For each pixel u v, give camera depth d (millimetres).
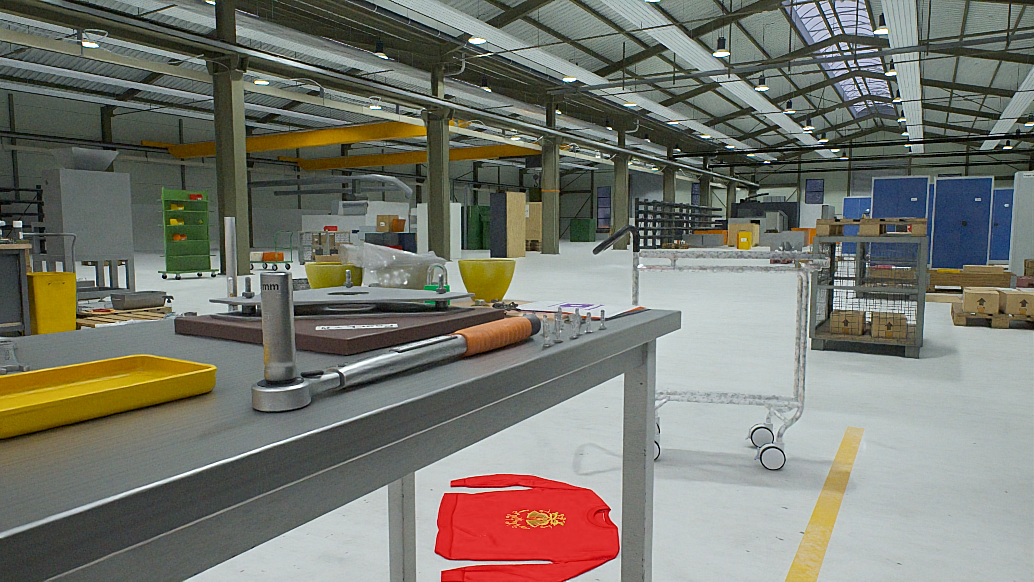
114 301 7380
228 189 15172
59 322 6231
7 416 409
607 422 3594
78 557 311
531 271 16512
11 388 503
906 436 3351
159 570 385
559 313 860
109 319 6622
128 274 9124
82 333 833
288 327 481
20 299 6206
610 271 16516
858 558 2108
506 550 2139
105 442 407
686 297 10202
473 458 3028
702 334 6606
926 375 4752
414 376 590
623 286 12170
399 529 1335
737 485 2709
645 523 1061
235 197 14845
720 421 3613
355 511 2459
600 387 4390
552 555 2112
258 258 17025
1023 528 2320
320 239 20107
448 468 2902
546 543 2190
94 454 385
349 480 511
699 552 2147
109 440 411
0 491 331
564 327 884
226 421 451
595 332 841
